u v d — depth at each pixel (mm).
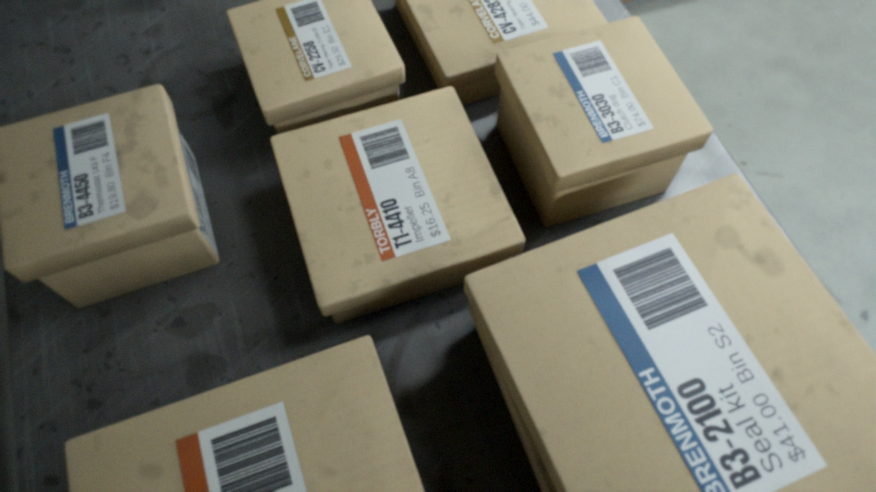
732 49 1639
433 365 293
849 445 218
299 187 301
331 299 274
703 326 237
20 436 281
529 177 324
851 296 1324
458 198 297
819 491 211
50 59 382
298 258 319
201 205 317
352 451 247
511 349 234
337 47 336
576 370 231
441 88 360
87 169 280
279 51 336
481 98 362
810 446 217
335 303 274
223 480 243
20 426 283
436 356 295
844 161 1477
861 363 231
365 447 248
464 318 303
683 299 242
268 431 251
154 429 252
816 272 1350
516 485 269
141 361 296
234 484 242
